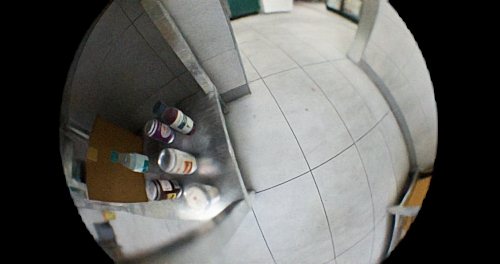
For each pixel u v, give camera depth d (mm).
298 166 446
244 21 1234
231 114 606
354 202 308
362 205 282
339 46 702
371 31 239
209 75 436
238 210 191
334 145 440
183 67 351
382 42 209
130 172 281
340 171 390
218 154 325
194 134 368
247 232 372
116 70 183
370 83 500
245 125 566
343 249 199
